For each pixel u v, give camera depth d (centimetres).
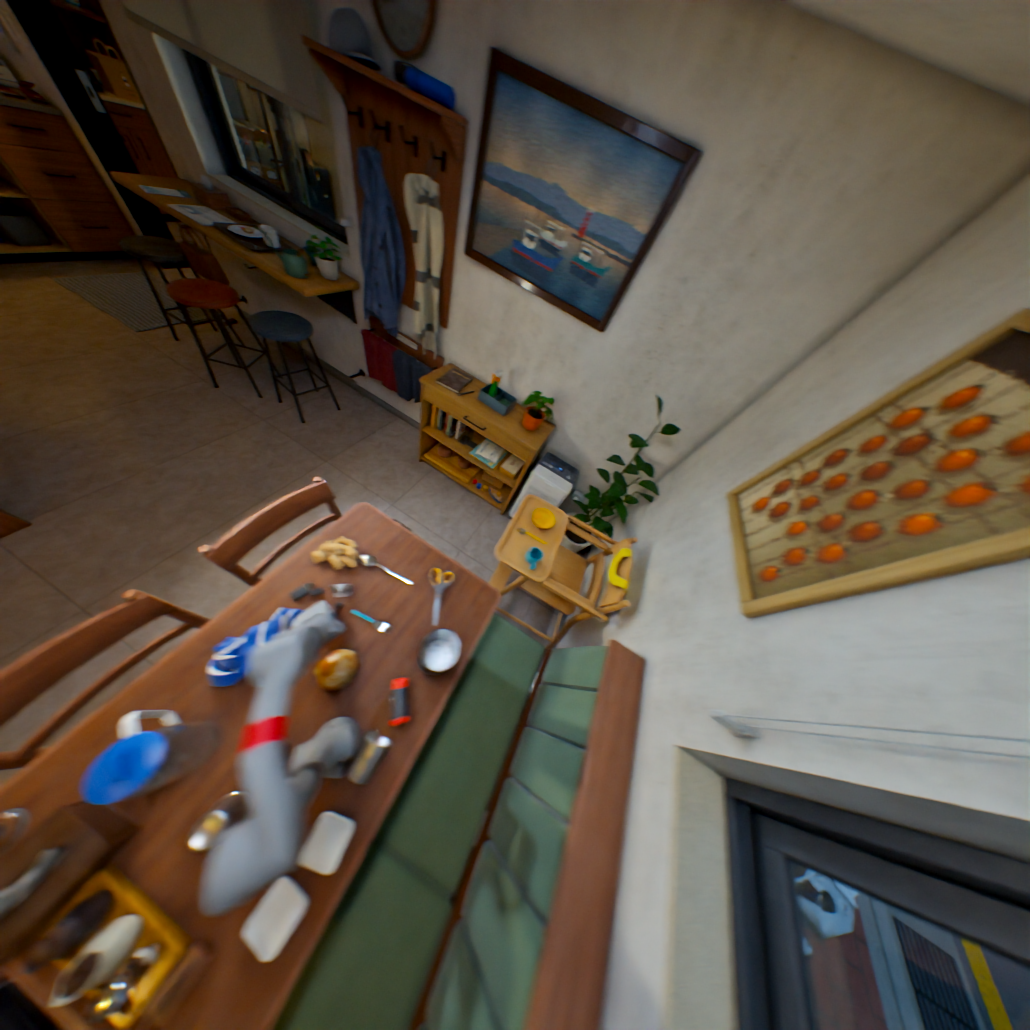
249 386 214.0
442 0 90.2
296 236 173.5
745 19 70.4
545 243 117.5
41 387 166.9
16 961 44.8
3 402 155.9
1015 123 64.0
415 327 158.7
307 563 91.2
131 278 243.8
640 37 78.5
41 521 131.0
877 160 74.1
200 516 152.1
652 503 154.1
